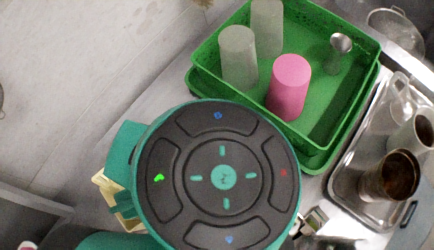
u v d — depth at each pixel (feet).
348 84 1.601
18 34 0.870
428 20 2.411
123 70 1.629
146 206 0.302
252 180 0.328
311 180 1.419
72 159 1.658
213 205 0.306
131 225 1.246
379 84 1.589
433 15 2.281
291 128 1.268
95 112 1.624
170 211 0.295
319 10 1.588
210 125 0.354
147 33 1.607
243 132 0.355
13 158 1.167
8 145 1.099
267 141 0.357
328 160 1.387
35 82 1.097
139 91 1.895
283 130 1.392
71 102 1.396
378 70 1.563
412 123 1.048
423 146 0.982
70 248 0.394
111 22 1.316
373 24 2.740
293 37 1.809
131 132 0.804
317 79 1.648
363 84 1.302
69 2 1.017
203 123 0.355
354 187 1.343
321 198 1.365
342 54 1.414
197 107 0.381
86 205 1.529
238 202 0.312
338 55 1.440
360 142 1.444
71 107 1.416
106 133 1.729
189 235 0.287
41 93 1.167
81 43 1.229
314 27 1.752
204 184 0.318
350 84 1.599
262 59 1.765
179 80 1.814
